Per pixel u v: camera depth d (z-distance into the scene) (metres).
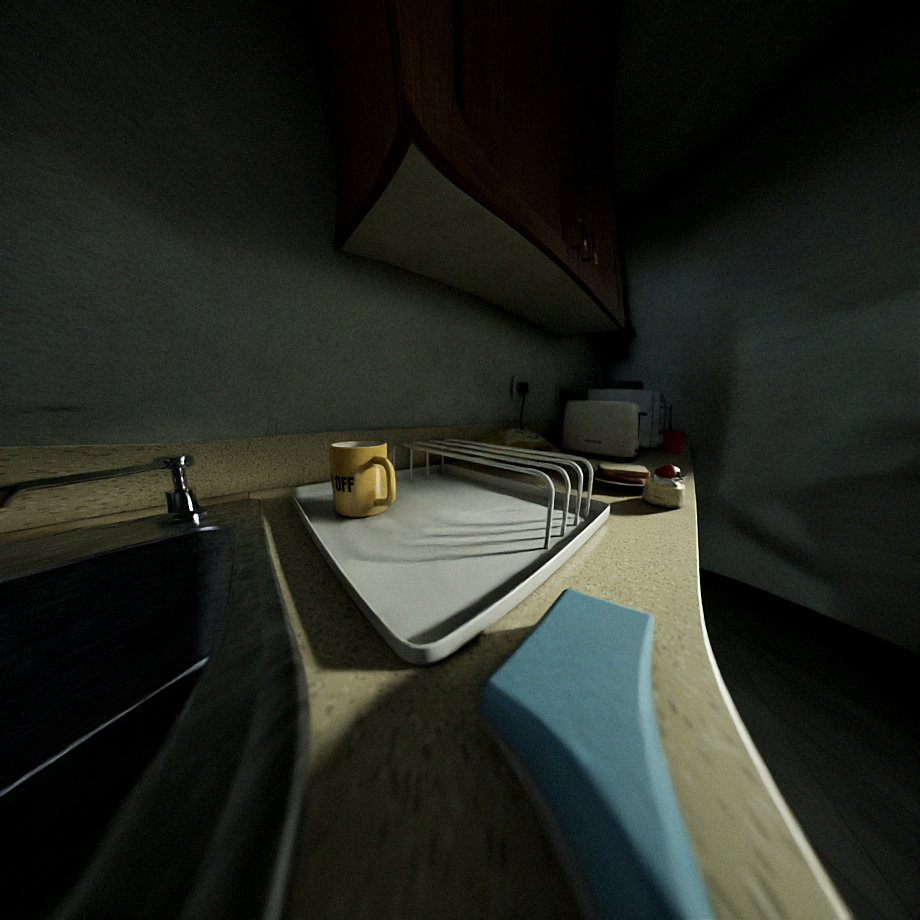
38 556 0.218
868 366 0.940
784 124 1.067
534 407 1.083
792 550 1.067
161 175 0.308
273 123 0.369
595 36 0.518
